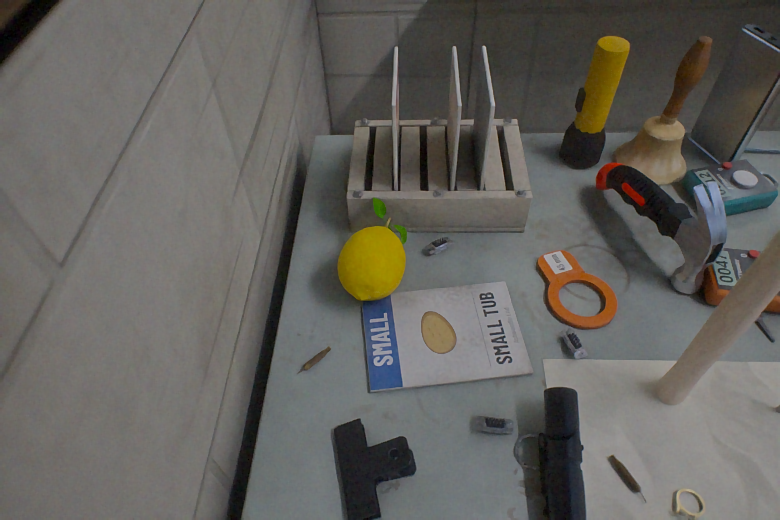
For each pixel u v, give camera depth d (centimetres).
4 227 20.1
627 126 98.9
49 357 22.7
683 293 53.4
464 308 52.9
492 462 43.7
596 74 57.2
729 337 37.6
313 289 55.7
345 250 51.5
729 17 82.9
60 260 23.3
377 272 50.0
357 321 53.0
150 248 31.4
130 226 29.1
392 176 58.7
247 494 42.9
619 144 68.4
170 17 33.9
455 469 43.5
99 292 26.3
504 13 83.8
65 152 23.7
